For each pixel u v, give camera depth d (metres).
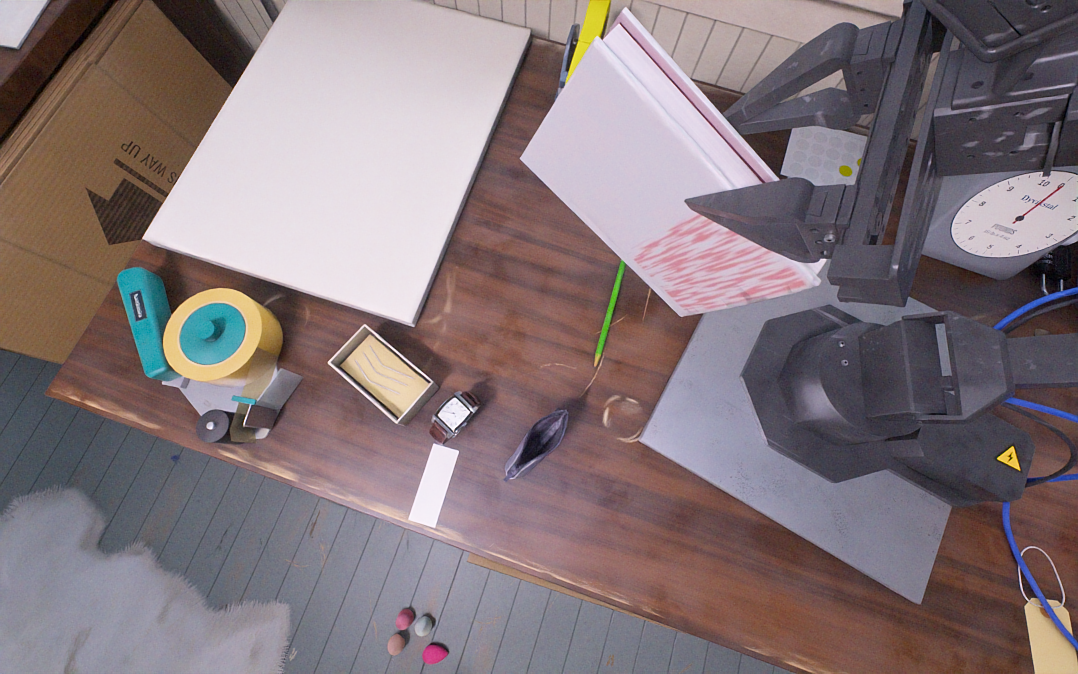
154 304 0.546
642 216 0.325
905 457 0.511
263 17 0.953
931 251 0.606
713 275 0.324
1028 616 0.503
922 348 0.427
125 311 0.588
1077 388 0.573
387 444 0.546
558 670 1.123
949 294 0.606
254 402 0.499
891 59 0.206
